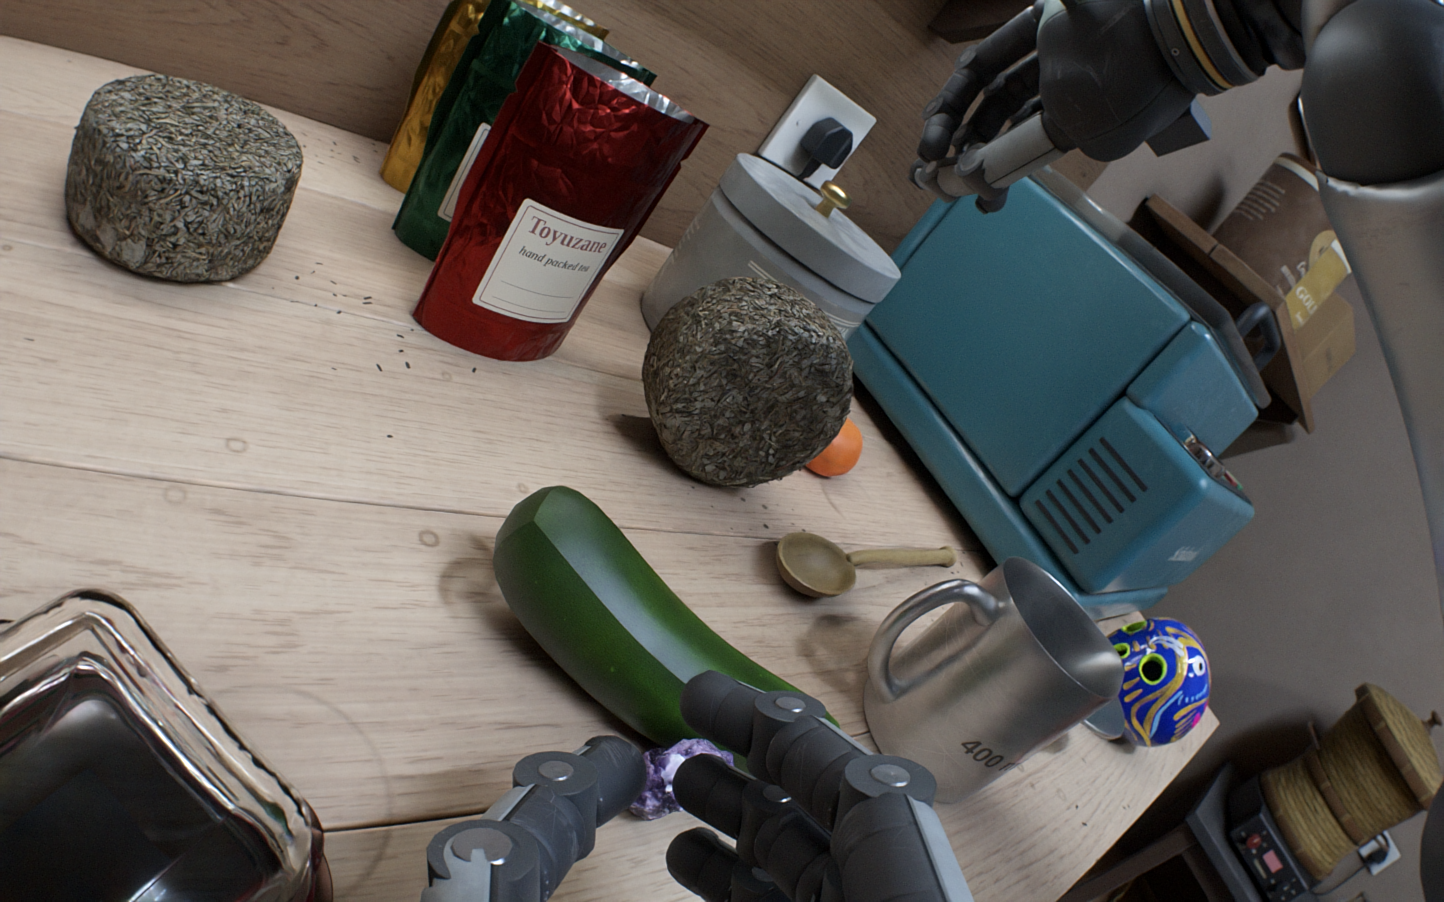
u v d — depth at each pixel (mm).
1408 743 990
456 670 224
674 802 211
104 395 203
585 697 247
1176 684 424
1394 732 1013
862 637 379
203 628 177
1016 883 298
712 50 525
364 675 202
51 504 166
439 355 339
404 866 167
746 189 443
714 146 593
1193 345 434
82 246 235
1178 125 289
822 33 549
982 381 552
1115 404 474
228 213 250
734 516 392
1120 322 474
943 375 579
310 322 297
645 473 372
